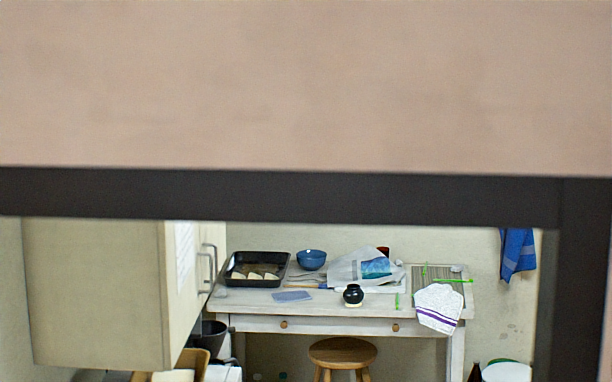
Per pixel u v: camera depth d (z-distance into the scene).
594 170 1.229
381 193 1.258
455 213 1.255
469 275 4.828
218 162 1.272
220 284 4.749
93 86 1.263
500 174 1.239
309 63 1.230
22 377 2.424
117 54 1.250
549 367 1.294
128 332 2.452
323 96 1.239
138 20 1.237
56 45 1.254
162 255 2.396
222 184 1.274
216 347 3.165
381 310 4.446
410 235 4.973
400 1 1.201
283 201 1.272
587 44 1.192
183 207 1.287
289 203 1.272
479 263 4.975
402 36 1.212
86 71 1.259
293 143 1.257
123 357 2.470
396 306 4.449
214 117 1.258
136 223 2.380
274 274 4.862
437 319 4.408
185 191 1.281
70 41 1.251
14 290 2.373
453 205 1.253
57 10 1.243
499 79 1.213
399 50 1.216
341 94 1.236
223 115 1.256
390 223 1.266
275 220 1.279
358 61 1.224
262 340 5.183
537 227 1.250
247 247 5.067
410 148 1.244
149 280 2.413
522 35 1.197
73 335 2.469
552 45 1.196
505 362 4.838
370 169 1.255
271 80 1.240
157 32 1.238
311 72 1.233
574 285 1.263
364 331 4.520
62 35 1.250
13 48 1.260
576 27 1.188
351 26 1.214
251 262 5.018
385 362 5.150
